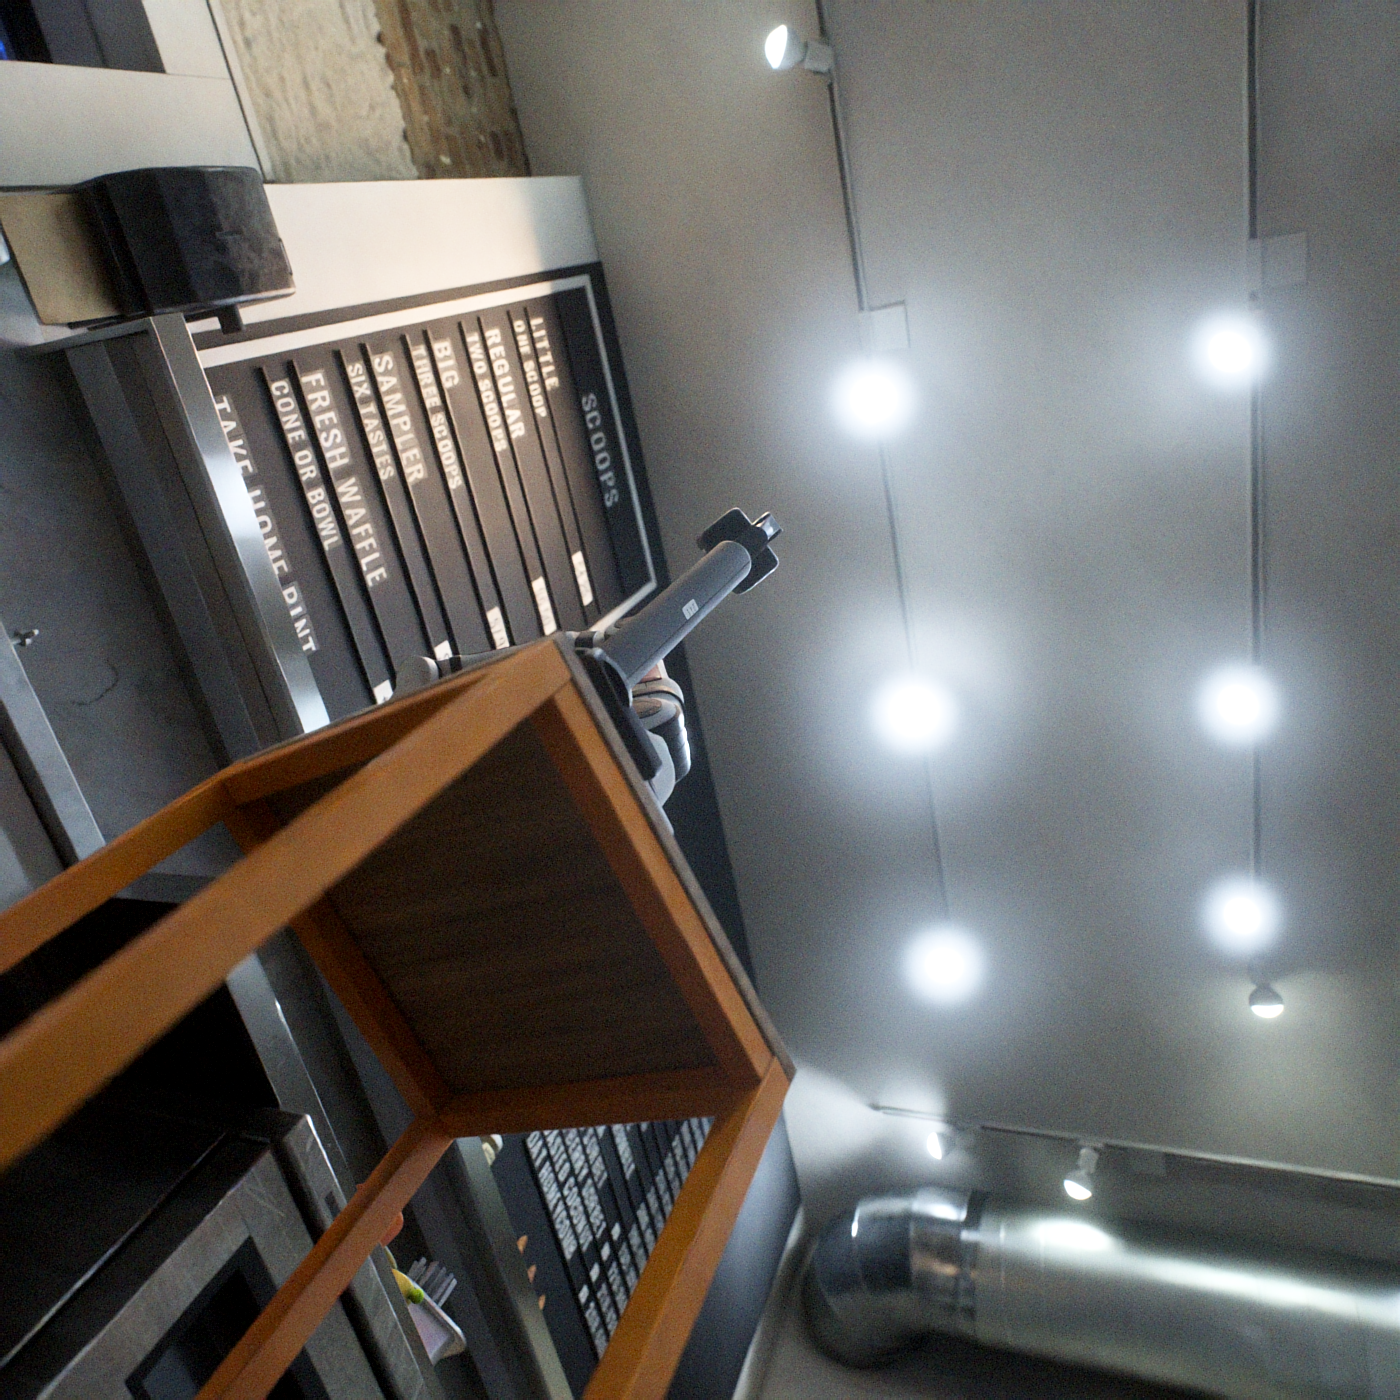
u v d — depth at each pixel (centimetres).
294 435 203.0
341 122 240.2
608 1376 59.7
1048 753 328.5
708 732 373.1
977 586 314.5
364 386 220.8
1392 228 242.4
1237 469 275.3
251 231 169.5
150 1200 88.7
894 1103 414.9
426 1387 108.2
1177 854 326.7
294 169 227.0
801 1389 406.3
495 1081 94.5
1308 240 249.2
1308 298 254.0
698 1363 359.1
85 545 162.8
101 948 106.2
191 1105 98.7
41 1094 38.5
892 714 343.0
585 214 307.3
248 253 168.6
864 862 371.7
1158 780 318.9
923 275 283.8
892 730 345.5
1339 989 325.6
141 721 170.9
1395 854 302.0
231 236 165.4
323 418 210.0
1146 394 275.8
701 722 372.4
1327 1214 361.8
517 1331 227.0
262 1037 97.4
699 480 333.5
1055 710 321.7
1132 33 245.1
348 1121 210.8
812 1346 421.2
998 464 297.3
